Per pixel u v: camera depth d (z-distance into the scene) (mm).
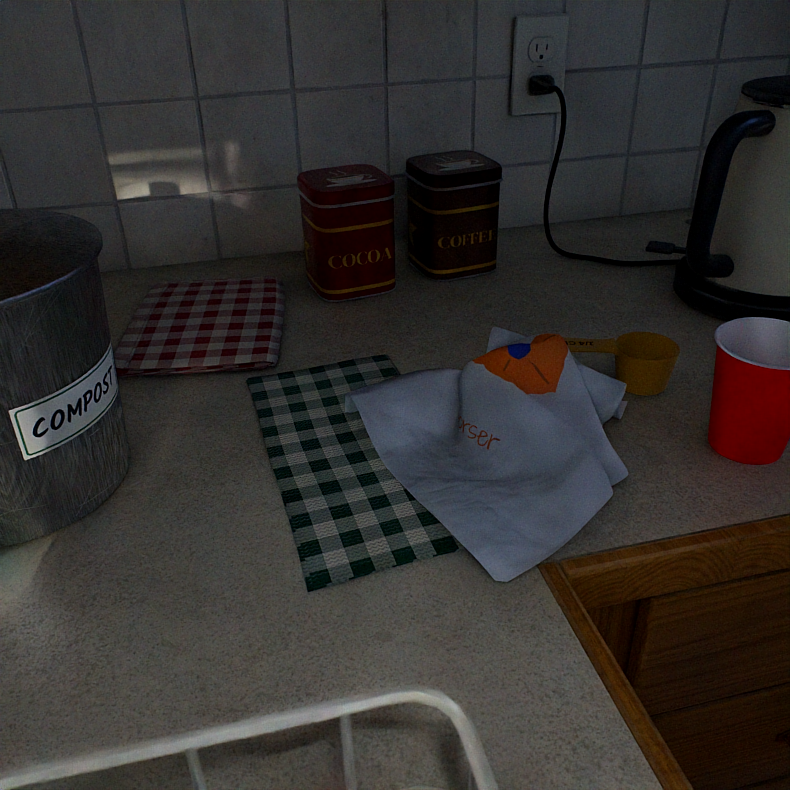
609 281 910
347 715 284
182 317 827
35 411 504
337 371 738
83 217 931
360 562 521
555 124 1012
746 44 1019
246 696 437
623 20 965
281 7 869
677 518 556
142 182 927
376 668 451
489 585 505
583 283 907
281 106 921
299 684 443
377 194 830
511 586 504
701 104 1046
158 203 944
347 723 286
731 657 640
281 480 598
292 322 838
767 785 768
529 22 933
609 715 422
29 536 546
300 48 894
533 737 411
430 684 441
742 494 577
